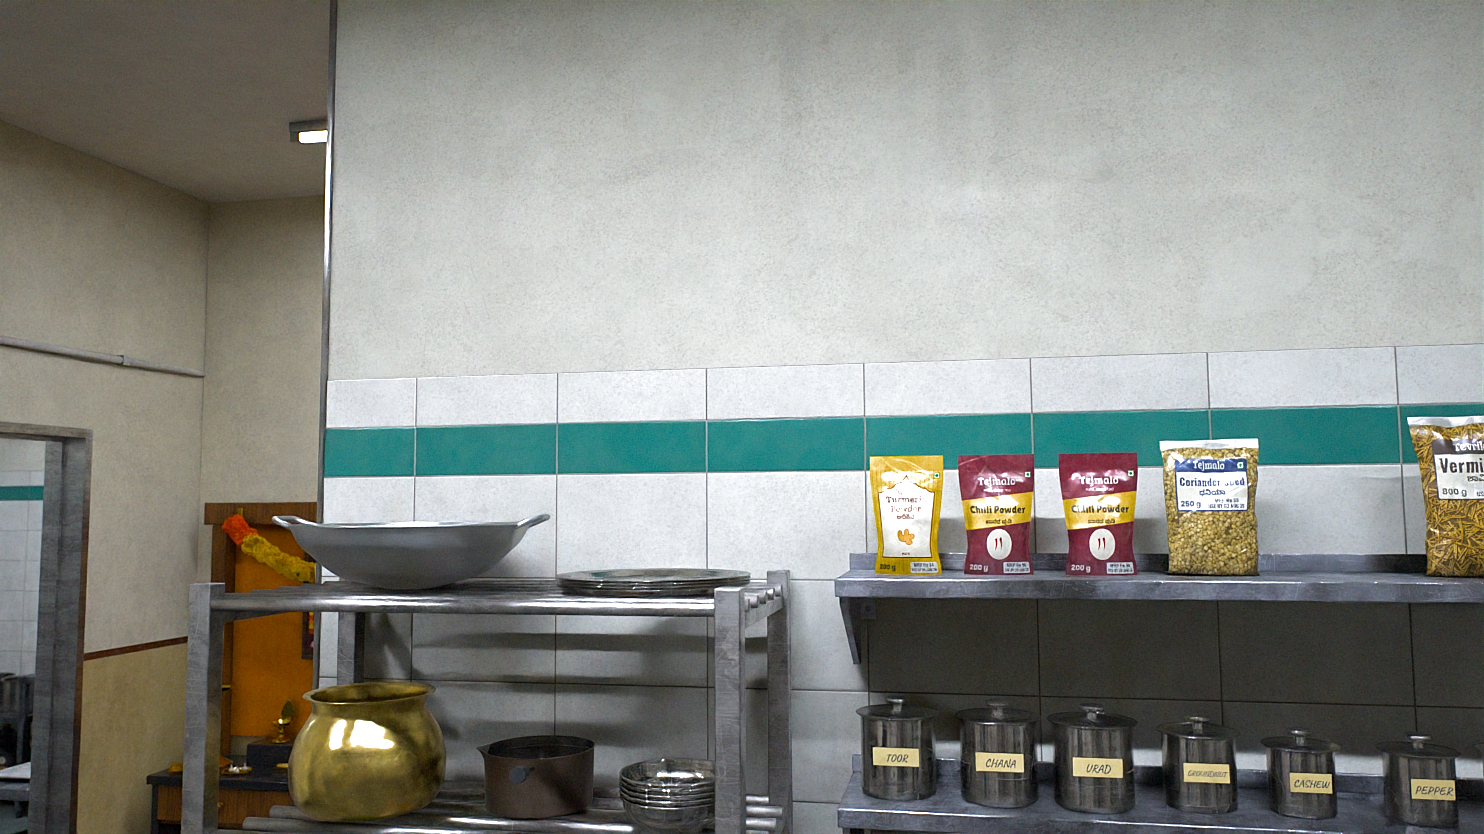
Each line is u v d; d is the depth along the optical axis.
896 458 1.885
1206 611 1.892
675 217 2.143
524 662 2.126
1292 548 1.873
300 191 4.052
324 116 3.277
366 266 2.266
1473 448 1.696
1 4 2.537
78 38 2.723
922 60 2.072
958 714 1.813
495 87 2.241
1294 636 1.861
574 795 1.858
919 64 2.072
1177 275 1.950
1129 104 1.990
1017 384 1.985
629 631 2.089
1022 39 2.038
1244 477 1.757
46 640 3.532
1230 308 1.928
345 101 2.307
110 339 3.695
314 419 4.035
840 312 2.064
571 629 2.112
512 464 2.163
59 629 3.539
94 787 3.584
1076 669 1.926
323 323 2.263
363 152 2.289
